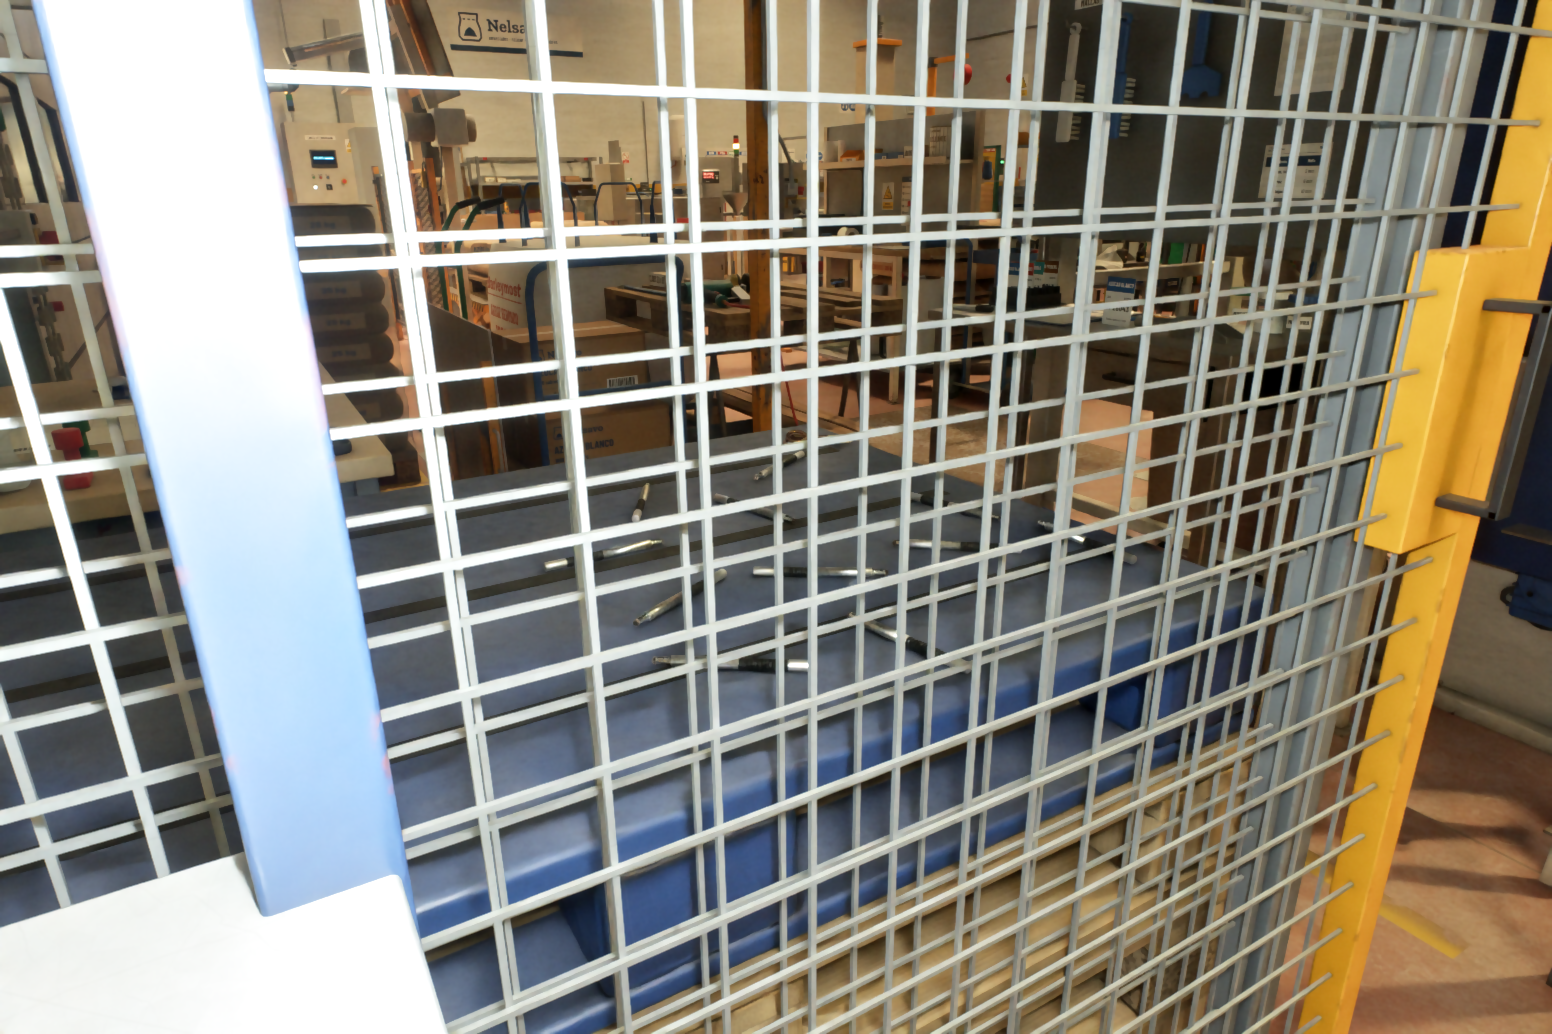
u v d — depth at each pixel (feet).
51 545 3.374
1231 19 6.846
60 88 0.472
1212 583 2.117
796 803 1.416
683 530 1.380
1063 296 9.006
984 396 18.688
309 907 0.658
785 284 14.062
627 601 2.837
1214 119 7.096
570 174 38.842
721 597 2.854
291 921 0.645
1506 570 6.997
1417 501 2.064
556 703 1.346
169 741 2.148
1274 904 2.644
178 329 0.525
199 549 0.562
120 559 1.017
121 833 1.097
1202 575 1.796
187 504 0.552
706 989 1.671
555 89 0.951
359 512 3.671
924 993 2.511
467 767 2.031
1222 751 2.358
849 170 20.905
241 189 0.522
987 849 2.456
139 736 2.170
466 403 11.501
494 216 27.705
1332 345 2.116
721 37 40.427
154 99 0.491
